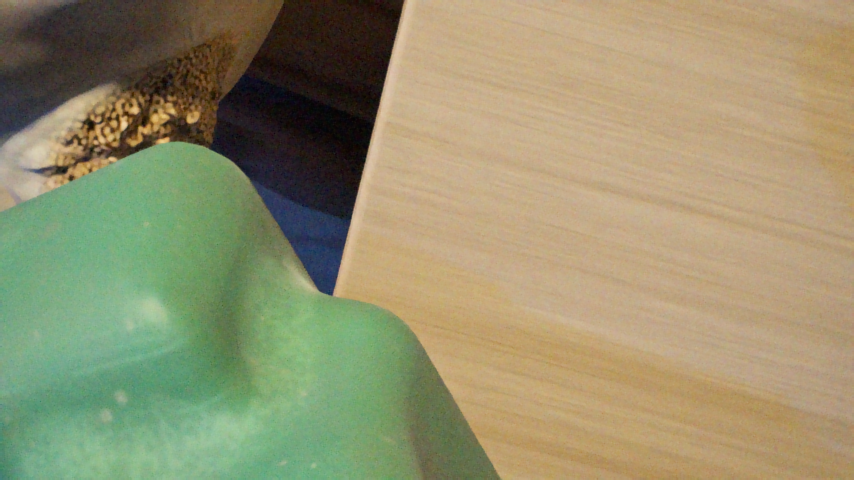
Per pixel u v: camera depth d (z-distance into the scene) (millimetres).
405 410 75
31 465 73
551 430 167
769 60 130
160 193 76
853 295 146
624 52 132
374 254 153
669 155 139
